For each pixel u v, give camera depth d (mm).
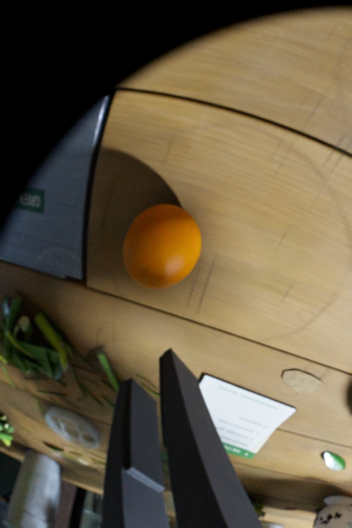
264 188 171
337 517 549
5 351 211
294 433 407
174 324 256
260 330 268
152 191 160
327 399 348
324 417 376
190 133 134
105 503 58
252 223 190
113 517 55
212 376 314
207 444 67
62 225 161
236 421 377
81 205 154
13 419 402
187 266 169
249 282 228
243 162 156
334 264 219
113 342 268
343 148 153
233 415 366
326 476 517
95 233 175
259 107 128
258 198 176
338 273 226
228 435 405
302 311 253
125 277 212
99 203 157
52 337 234
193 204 174
